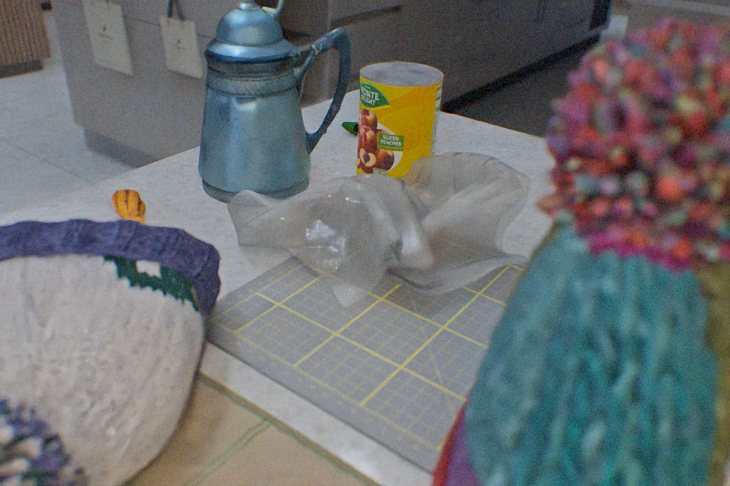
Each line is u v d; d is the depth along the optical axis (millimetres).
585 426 189
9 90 3670
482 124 772
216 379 373
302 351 393
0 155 2879
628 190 207
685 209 205
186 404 354
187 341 334
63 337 305
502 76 3922
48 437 249
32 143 3013
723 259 212
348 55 547
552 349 197
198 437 334
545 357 200
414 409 355
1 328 301
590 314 196
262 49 516
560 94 4038
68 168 2789
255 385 370
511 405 205
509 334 224
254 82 520
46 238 357
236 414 349
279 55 522
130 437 294
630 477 185
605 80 214
